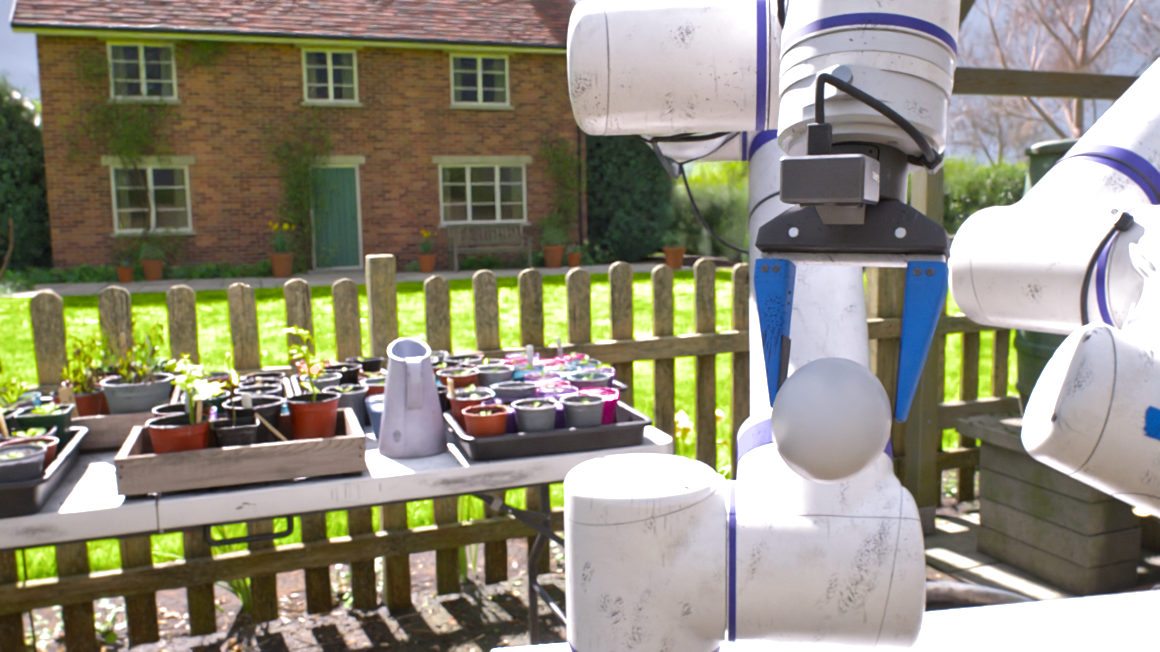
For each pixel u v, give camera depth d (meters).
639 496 0.855
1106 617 1.206
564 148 18.884
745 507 0.874
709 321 3.068
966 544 3.185
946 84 0.507
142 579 2.450
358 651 2.503
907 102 0.491
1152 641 1.136
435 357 2.241
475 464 1.624
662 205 21.282
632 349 2.928
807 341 0.968
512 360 2.279
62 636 2.599
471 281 14.761
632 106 0.659
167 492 1.488
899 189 0.509
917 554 0.826
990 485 3.040
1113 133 0.756
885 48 0.492
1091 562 2.695
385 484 1.565
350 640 2.567
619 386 2.104
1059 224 0.686
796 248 0.528
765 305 0.532
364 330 9.047
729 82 0.638
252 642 2.564
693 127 0.676
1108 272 0.641
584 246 18.946
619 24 0.646
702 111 0.657
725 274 15.874
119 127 16.087
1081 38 27.189
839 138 0.508
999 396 3.574
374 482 1.559
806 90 0.511
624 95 0.654
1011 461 2.950
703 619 0.861
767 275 0.534
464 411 1.676
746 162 35.902
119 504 1.429
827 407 0.470
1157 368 0.563
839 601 0.831
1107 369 0.562
